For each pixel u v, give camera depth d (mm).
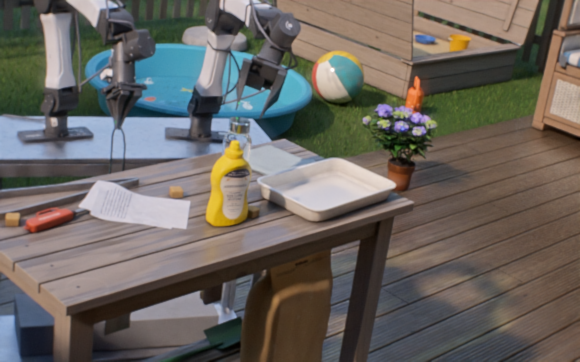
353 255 4022
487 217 4587
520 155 5495
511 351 3468
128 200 2190
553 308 3820
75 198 2161
